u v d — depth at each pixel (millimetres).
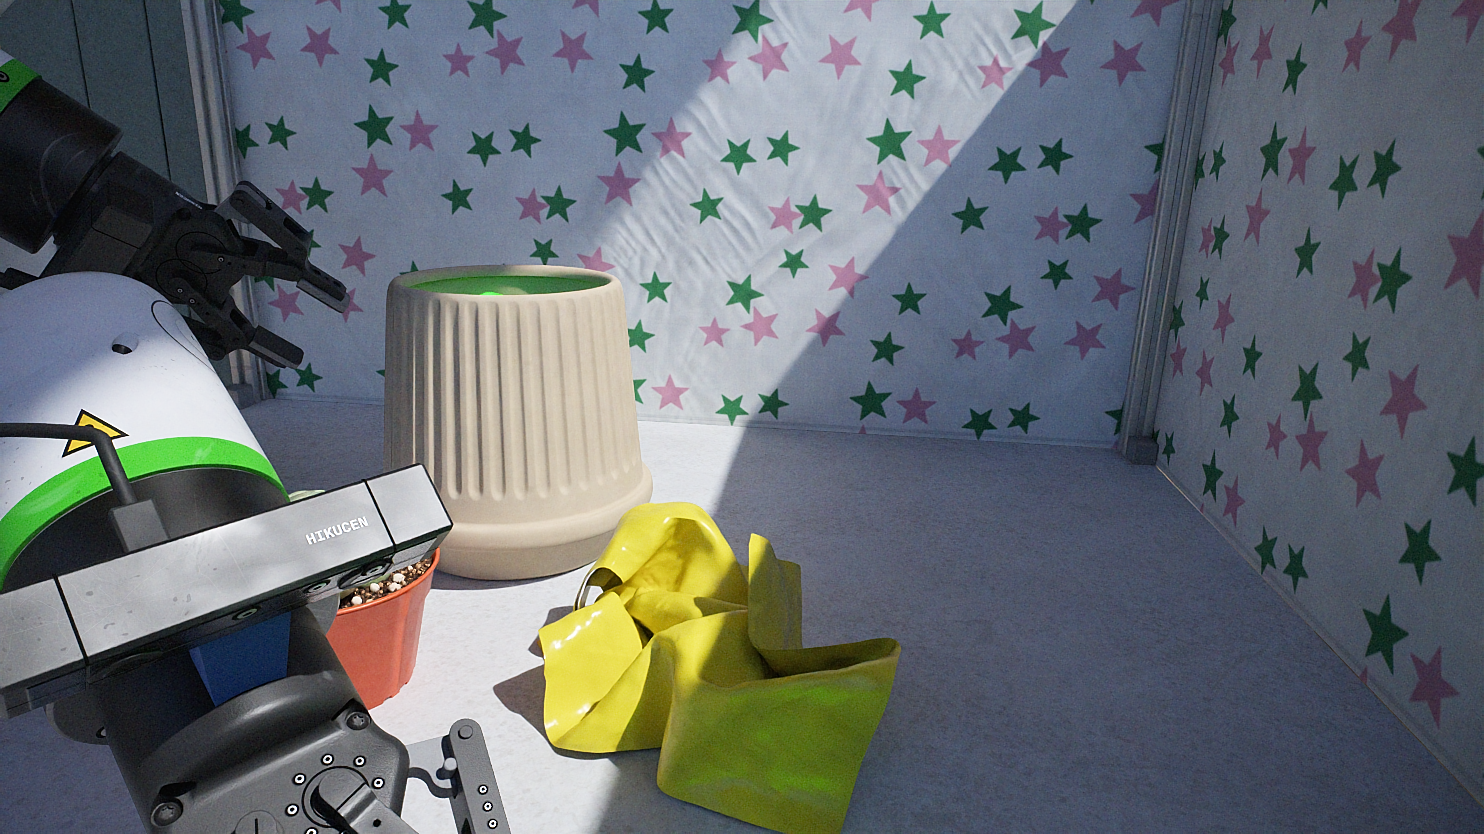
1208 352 944
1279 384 789
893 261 1098
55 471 326
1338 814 511
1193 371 980
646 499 796
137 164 613
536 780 519
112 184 536
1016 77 1026
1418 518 593
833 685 491
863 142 1063
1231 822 502
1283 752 563
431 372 695
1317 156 747
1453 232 575
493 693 598
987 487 990
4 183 552
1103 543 857
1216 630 705
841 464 1048
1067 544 852
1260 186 847
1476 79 562
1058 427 1134
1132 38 1002
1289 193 791
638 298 1145
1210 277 950
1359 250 679
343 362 1212
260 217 634
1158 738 573
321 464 999
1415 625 589
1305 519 733
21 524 320
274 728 308
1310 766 550
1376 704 615
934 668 642
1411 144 623
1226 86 938
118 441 336
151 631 248
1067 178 1050
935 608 726
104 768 518
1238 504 854
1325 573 699
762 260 1114
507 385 690
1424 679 577
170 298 653
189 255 630
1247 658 667
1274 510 784
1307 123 767
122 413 345
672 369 1166
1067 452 1114
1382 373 641
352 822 308
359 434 1102
